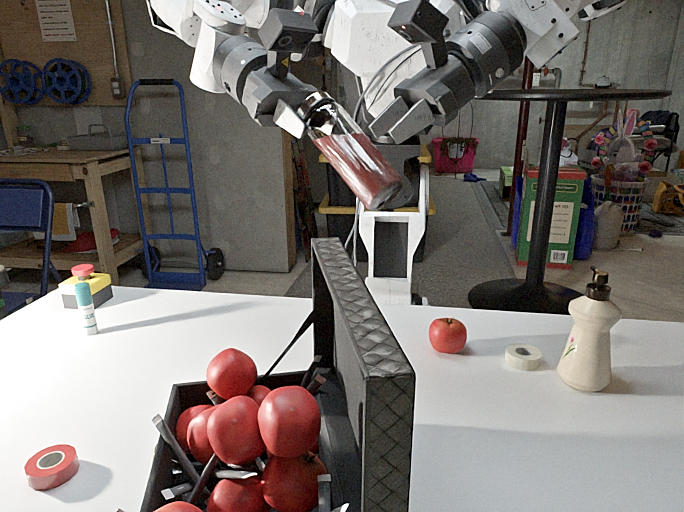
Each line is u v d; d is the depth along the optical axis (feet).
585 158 14.709
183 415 1.914
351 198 10.666
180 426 1.880
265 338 2.908
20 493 1.830
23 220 5.830
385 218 3.951
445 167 21.455
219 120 9.598
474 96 2.108
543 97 6.520
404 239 4.014
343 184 10.540
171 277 9.989
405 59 3.395
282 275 10.385
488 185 18.876
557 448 2.017
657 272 10.292
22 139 10.000
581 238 10.828
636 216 12.521
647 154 12.104
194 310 3.276
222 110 9.524
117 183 10.391
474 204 16.050
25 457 2.006
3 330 3.044
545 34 2.123
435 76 2.082
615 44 20.011
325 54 14.241
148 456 2.002
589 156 14.488
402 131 2.066
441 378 2.497
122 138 9.563
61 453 1.935
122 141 9.573
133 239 10.247
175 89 9.536
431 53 2.089
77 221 8.786
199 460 1.713
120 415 2.251
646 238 12.459
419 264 10.904
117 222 10.696
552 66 20.629
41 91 9.827
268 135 9.541
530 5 2.108
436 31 1.984
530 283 8.693
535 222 8.365
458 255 11.430
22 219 5.833
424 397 2.350
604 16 19.754
